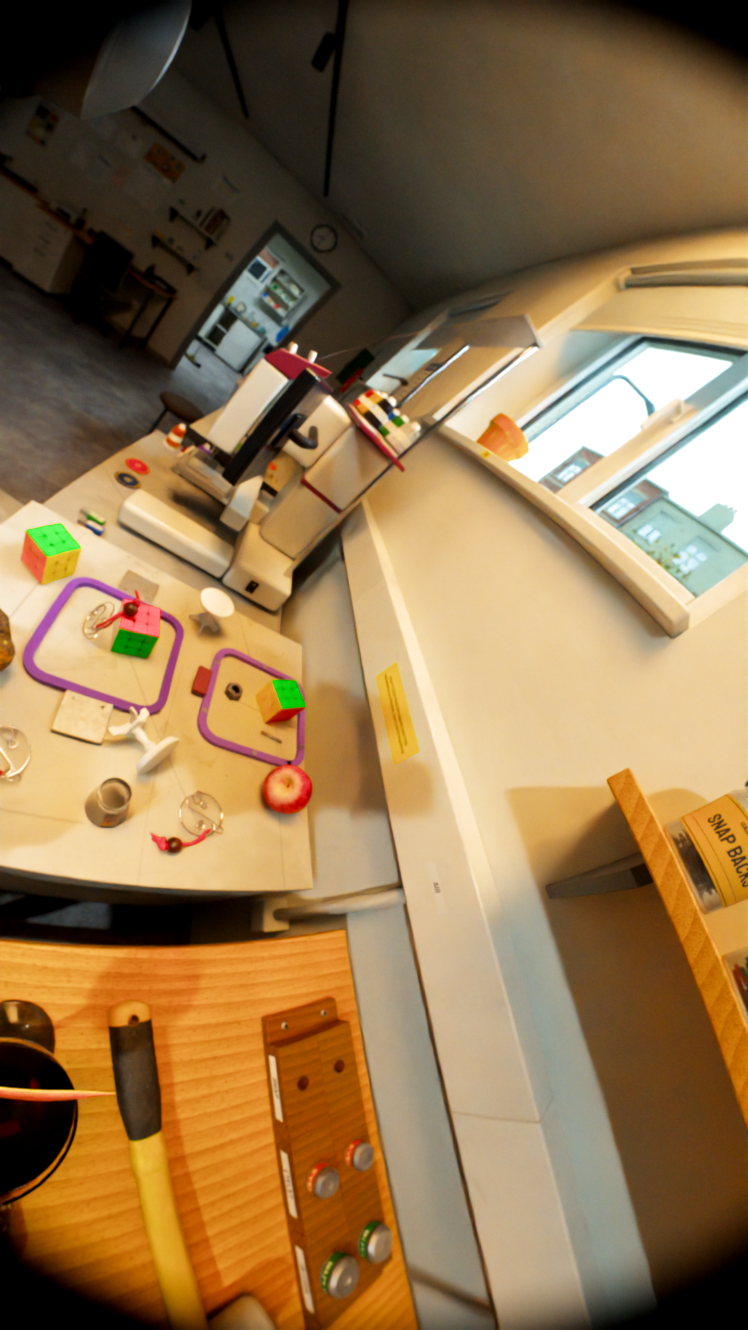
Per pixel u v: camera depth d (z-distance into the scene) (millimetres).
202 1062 165
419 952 303
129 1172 77
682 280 478
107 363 1941
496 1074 191
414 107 589
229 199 1721
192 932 723
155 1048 151
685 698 275
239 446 1202
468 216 1110
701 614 415
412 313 2951
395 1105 248
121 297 1890
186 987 200
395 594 640
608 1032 186
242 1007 219
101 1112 97
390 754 460
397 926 381
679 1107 116
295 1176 119
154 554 648
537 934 275
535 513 514
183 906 803
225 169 1484
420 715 452
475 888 301
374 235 1955
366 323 3013
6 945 126
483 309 1431
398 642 547
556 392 913
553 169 582
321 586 970
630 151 368
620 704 321
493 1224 102
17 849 194
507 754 392
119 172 1206
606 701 333
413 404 1181
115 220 1540
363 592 691
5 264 1259
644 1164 100
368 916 416
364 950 393
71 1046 115
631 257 612
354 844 492
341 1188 124
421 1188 169
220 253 2119
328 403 640
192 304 2445
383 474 688
